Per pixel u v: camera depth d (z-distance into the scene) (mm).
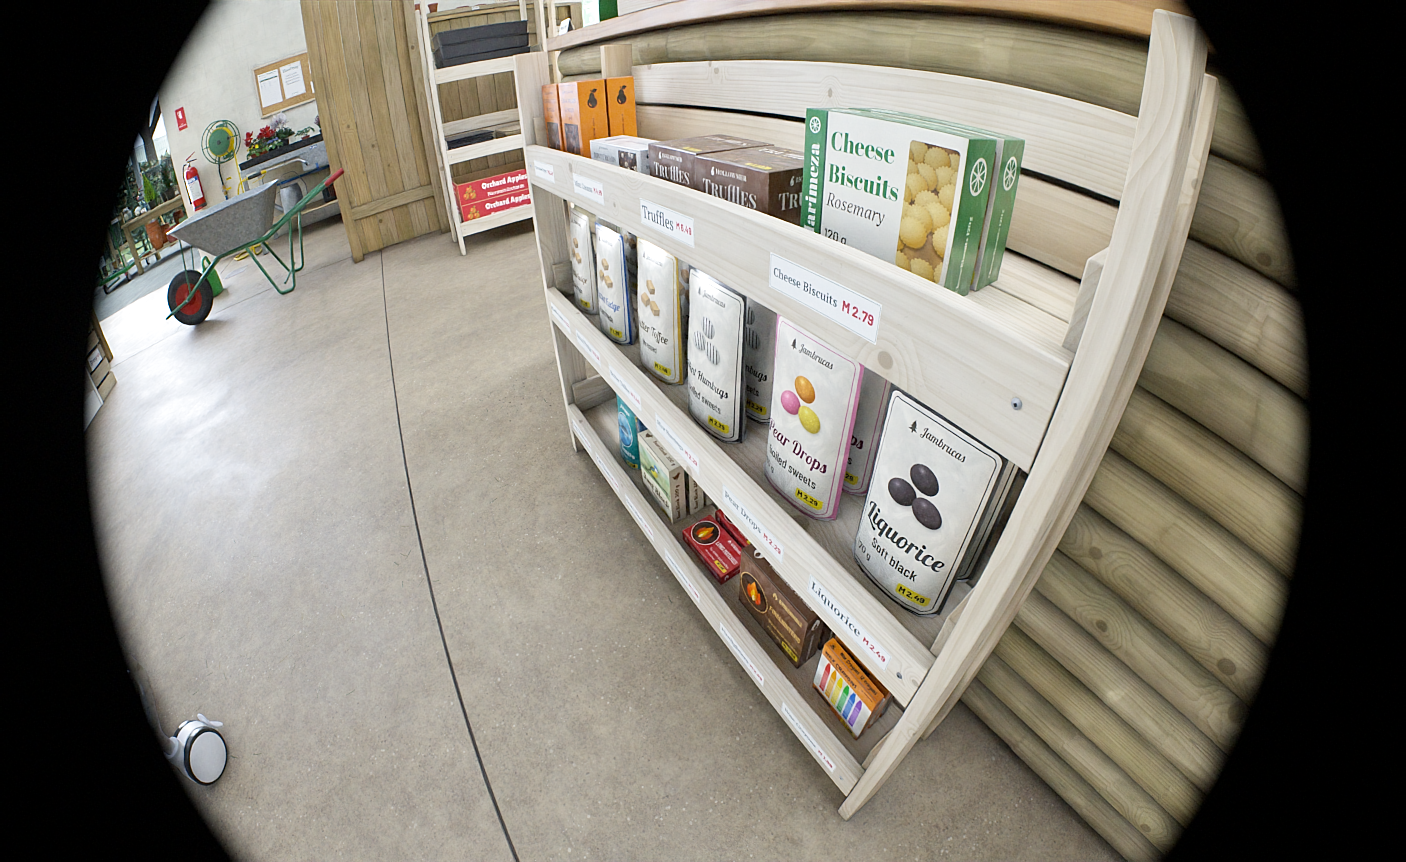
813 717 618
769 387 667
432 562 1000
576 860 579
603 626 892
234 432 1389
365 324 1989
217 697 682
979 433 279
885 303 312
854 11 529
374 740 688
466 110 2756
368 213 2667
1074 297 354
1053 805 568
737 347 594
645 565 1001
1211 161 264
